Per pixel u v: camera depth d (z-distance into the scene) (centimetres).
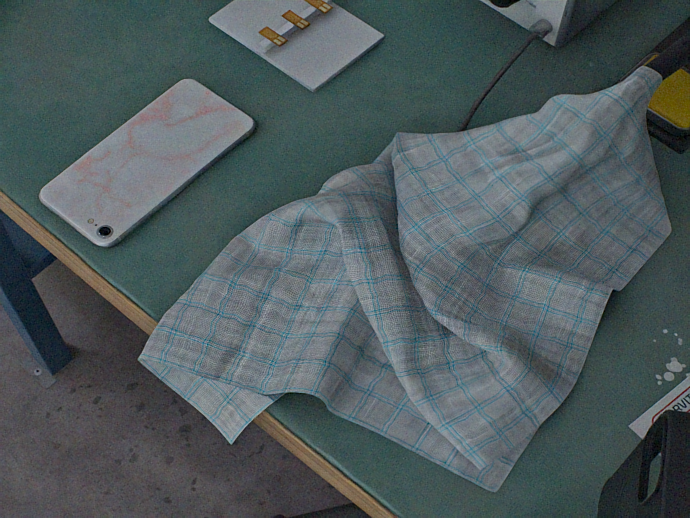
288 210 71.9
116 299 73.8
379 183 73.6
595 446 67.8
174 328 70.2
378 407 68.8
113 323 169.6
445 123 78.9
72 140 77.9
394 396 69.1
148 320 71.7
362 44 81.6
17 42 82.1
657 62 69.4
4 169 76.8
